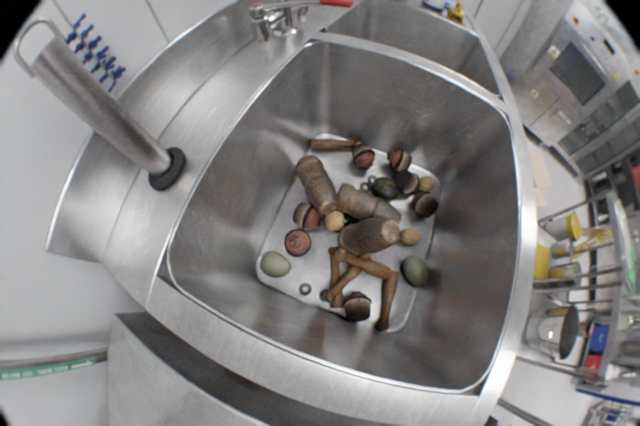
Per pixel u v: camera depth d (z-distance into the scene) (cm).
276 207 50.9
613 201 26.7
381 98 39.1
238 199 32.9
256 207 40.5
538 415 71.1
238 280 37.6
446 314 31.9
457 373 20.4
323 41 29.3
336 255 42.1
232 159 27.1
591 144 72.6
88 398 13.5
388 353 27.5
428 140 44.5
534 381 83.2
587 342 80.5
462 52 46.4
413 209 50.8
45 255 9.7
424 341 33.9
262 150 34.0
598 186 107.8
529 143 133.6
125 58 11.8
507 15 62.2
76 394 10.8
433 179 50.1
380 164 55.7
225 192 28.6
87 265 17.8
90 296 18.6
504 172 26.1
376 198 47.1
